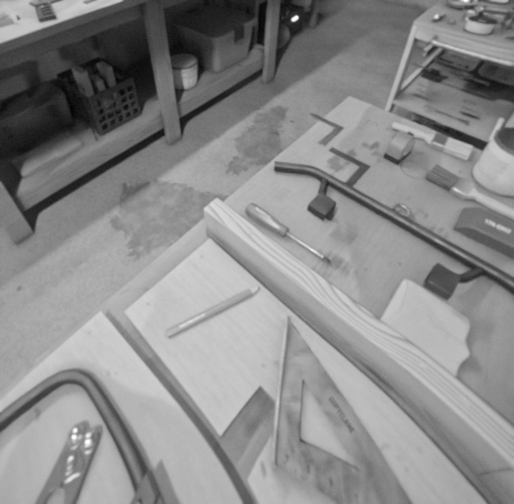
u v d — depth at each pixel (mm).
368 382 516
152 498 418
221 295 622
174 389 543
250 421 511
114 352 557
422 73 1683
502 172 773
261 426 506
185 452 466
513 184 775
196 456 463
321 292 562
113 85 1883
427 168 878
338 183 819
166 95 1884
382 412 492
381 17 3412
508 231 695
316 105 2360
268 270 625
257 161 1974
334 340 582
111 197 1810
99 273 1498
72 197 1819
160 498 425
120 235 1637
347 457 463
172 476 454
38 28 1230
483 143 1799
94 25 1457
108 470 462
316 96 2439
